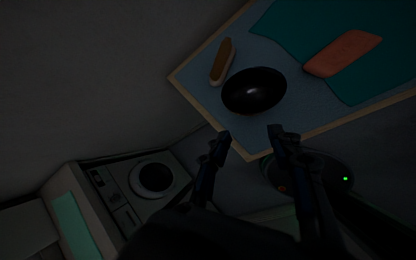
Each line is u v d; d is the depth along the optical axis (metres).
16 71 0.190
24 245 0.559
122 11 0.185
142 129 0.626
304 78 0.227
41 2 0.145
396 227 0.358
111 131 0.497
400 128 0.743
